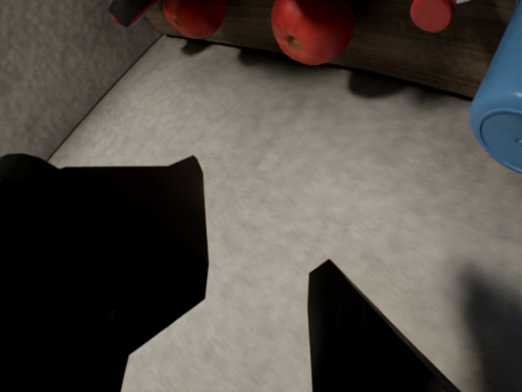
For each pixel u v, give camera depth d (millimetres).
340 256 285
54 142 586
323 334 130
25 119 544
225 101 452
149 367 304
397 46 300
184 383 283
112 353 52
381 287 259
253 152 385
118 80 623
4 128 527
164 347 308
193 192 81
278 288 293
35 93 541
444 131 301
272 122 396
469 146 284
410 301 245
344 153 334
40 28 512
